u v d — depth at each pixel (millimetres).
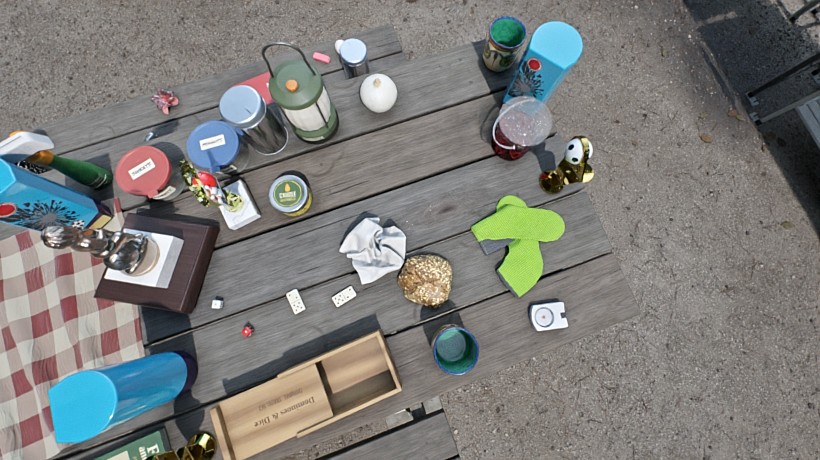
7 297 673
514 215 737
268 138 699
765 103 1679
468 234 739
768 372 1428
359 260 720
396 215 742
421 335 695
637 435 1366
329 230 732
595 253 740
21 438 633
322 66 1153
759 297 1489
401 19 1708
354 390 667
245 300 698
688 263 1509
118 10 1670
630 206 1553
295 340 686
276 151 756
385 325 697
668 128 1636
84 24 1650
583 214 756
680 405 1393
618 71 1688
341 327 694
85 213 657
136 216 688
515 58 778
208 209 733
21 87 1576
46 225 607
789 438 1380
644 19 1753
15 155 570
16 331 656
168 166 678
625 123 1634
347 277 714
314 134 719
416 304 707
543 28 607
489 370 686
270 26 1678
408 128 783
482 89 808
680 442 1365
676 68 1702
